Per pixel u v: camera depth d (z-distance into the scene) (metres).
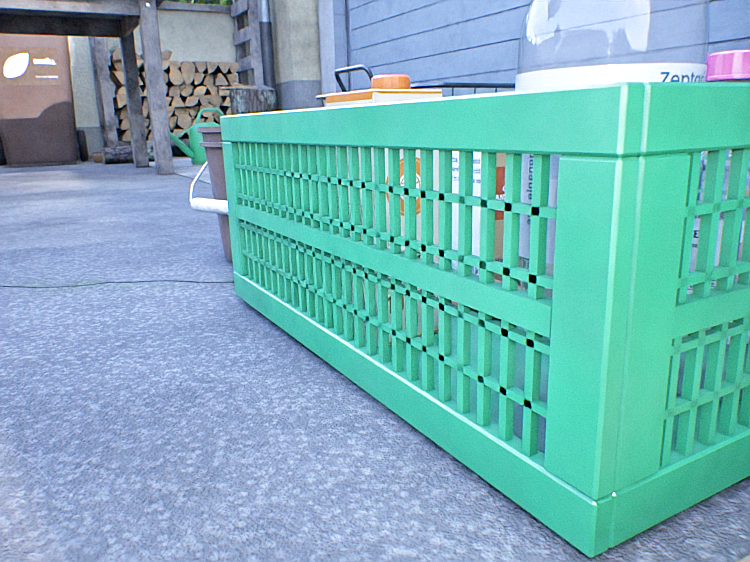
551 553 0.273
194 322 0.612
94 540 0.290
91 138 4.190
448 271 0.322
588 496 0.254
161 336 0.573
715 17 1.949
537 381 0.278
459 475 0.335
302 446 0.369
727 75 0.356
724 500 0.307
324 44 4.242
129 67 3.024
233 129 0.597
